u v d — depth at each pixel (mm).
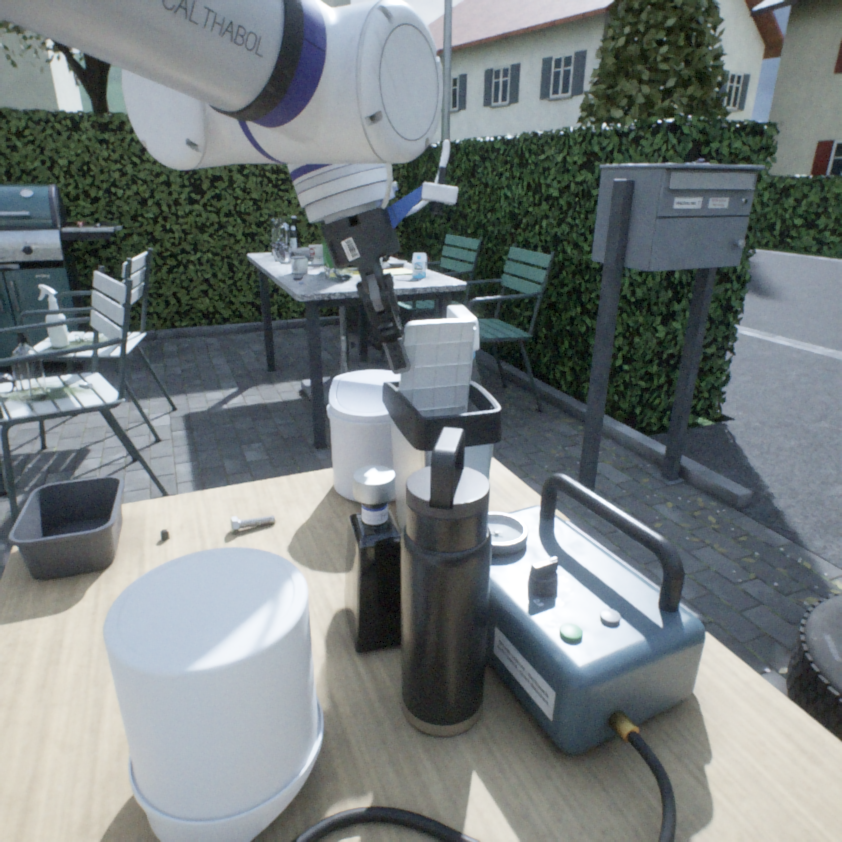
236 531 798
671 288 2860
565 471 2670
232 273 4895
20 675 572
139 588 428
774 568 2017
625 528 549
